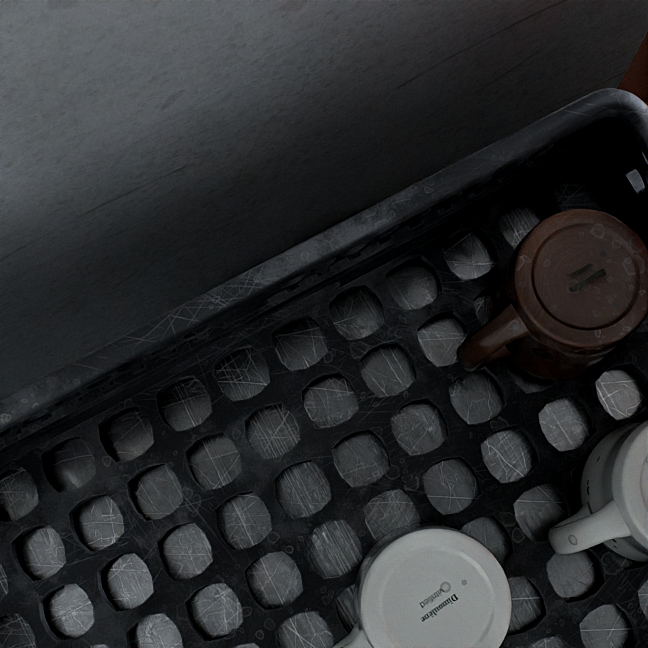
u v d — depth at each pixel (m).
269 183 0.812
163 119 0.624
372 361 0.662
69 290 0.810
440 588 0.530
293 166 0.803
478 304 0.665
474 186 0.619
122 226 0.745
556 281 0.558
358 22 0.631
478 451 0.632
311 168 0.827
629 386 0.650
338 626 0.616
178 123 0.639
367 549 0.624
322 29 0.617
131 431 0.662
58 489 0.648
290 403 0.644
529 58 0.837
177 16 0.526
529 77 0.881
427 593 0.530
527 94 0.921
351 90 0.722
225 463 0.655
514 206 0.677
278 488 0.650
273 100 0.675
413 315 0.650
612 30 0.872
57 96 0.539
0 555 0.635
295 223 0.936
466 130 0.931
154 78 0.573
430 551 0.534
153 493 0.653
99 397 0.621
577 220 0.561
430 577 0.531
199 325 0.575
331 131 0.775
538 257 0.561
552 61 0.871
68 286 0.801
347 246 0.576
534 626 0.612
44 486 0.642
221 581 0.625
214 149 0.701
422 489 0.629
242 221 0.862
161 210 0.754
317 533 0.643
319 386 0.661
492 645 0.521
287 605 0.620
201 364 0.651
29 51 0.489
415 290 0.669
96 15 0.489
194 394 0.664
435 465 0.647
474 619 0.526
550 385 0.653
